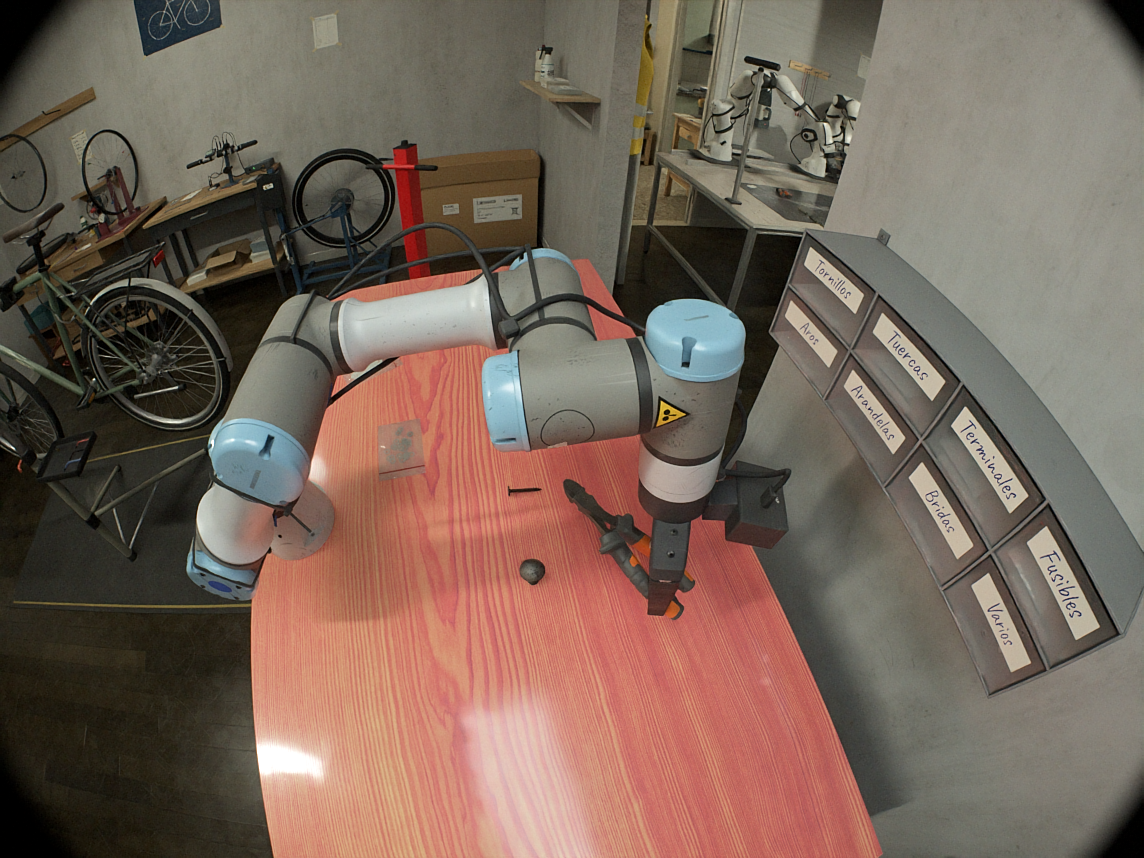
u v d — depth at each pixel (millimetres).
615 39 1165
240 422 233
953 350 343
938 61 300
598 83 1407
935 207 404
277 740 373
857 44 2175
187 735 821
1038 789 231
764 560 956
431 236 2596
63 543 1097
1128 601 153
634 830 359
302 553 542
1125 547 187
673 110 3931
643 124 1625
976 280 376
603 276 1942
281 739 376
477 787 385
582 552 601
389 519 609
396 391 777
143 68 1174
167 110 1457
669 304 285
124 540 1163
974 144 311
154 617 1054
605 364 264
